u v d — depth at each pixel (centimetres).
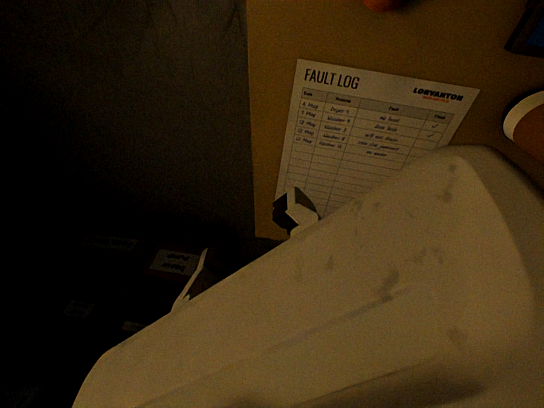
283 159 46.6
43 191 183.6
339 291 7.7
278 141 44.8
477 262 5.6
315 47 35.6
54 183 176.8
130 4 105.6
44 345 141.5
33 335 167.0
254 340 8.7
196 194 161.5
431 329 5.9
